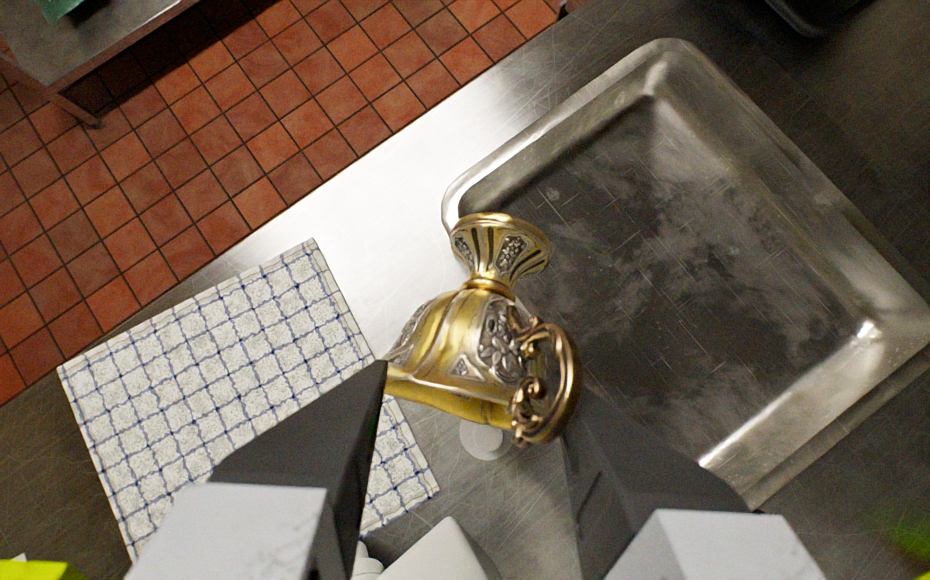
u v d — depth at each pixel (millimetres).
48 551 308
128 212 1326
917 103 358
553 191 335
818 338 308
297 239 339
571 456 105
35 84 1161
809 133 335
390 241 335
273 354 320
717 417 303
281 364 319
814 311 312
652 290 319
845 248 295
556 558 293
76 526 310
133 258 1302
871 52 368
